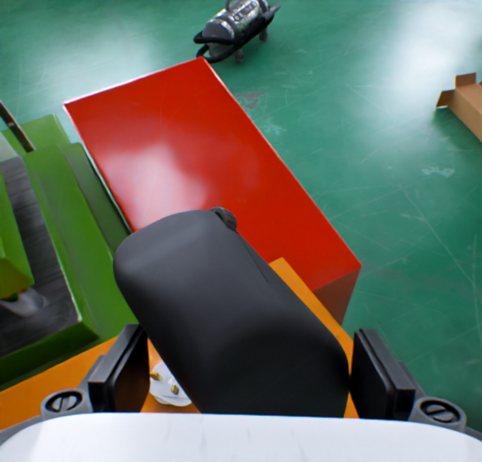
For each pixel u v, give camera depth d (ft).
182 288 0.421
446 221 4.910
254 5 7.478
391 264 4.601
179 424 0.261
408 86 6.720
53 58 8.483
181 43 8.387
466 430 0.342
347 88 6.842
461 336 4.009
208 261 0.447
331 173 5.604
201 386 0.398
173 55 8.099
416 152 5.713
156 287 0.433
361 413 0.449
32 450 0.242
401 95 6.582
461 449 0.242
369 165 5.635
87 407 0.346
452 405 0.348
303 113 6.517
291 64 7.484
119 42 8.669
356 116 6.346
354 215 5.098
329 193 5.372
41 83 7.876
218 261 0.447
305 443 0.244
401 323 4.150
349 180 5.489
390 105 6.443
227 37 7.120
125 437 0.250
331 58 7.489
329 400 0.492
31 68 8.295
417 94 6.560
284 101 6.771
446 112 6.208
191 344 0.393
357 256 4.710
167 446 0.242
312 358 0.457
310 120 6.387
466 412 3.579
